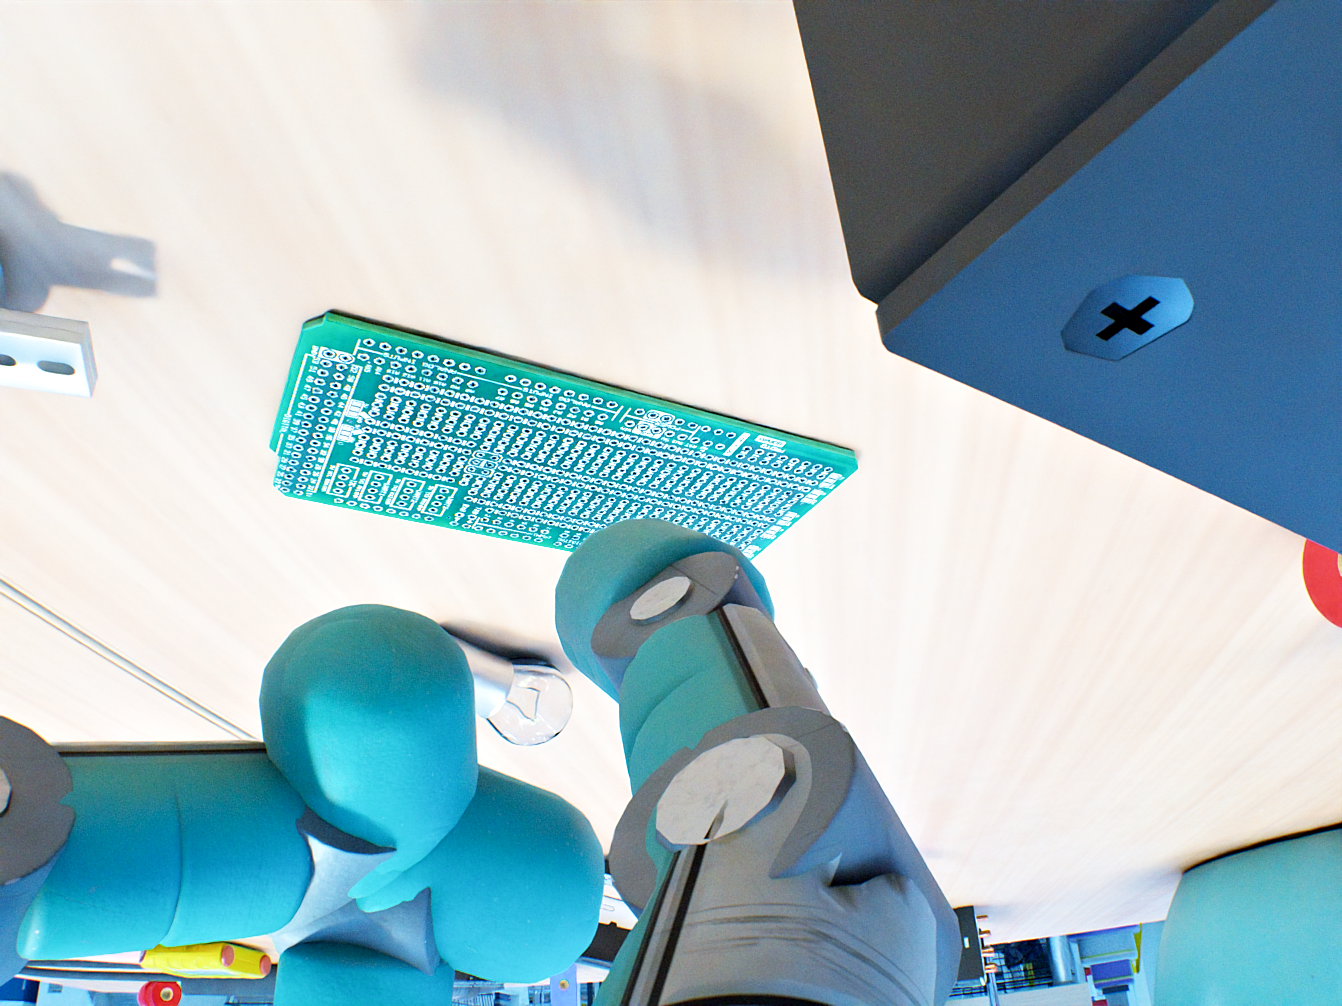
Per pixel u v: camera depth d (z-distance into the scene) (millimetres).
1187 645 291
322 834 86
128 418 165
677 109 121
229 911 81
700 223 137
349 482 182
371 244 136
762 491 194
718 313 153
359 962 89
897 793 413
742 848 56
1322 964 541
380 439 172
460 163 125
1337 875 573
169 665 256
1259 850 622
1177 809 500
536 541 205
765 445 181
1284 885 588
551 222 135
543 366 161
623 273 144
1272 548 238
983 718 334
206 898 79
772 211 136
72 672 258
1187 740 383
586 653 103
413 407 165
